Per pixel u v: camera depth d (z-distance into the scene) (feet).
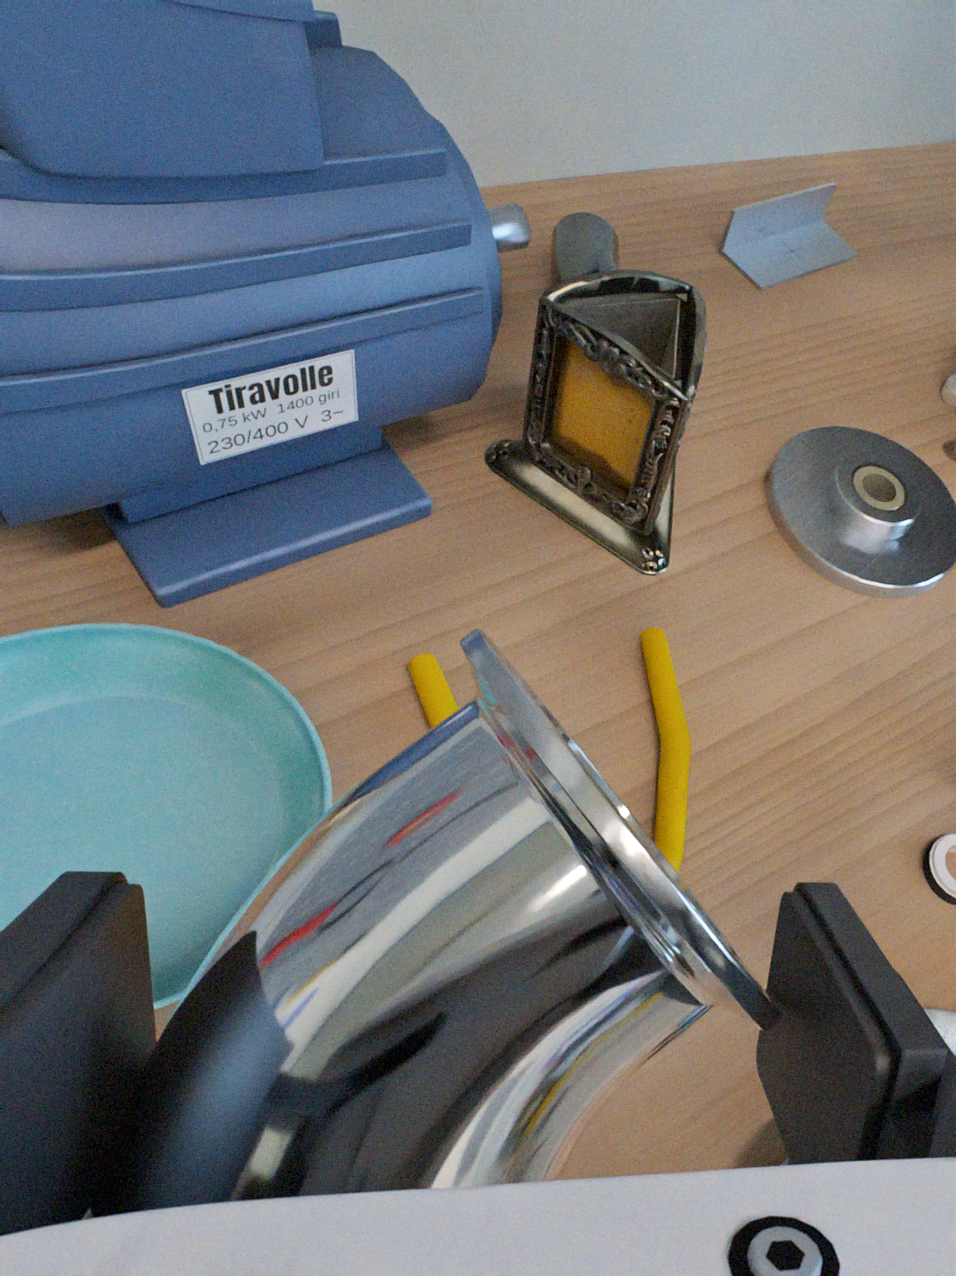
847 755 1.455
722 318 1.860
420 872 0.321
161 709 1.139
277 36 0.897
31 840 1.027
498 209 1.350
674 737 1.321
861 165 2.324
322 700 1.226
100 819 1.059
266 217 1.006
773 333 1.889
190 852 1.073
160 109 0.887
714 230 1.993
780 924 0.424
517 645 1.359
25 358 0.918
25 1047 0.271
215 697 1.151
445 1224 0.170
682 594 1.501
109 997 0.325
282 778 1.138
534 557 1.442
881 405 1.892
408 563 1.365
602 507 1.475
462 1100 0.318
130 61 0.857
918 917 1.359
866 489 1.726
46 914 0.311
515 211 1.361
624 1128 1.098
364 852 0.330
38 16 0.821
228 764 1.134
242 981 0.322
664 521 1.527
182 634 1.121
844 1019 0.343
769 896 1.298
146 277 0.935
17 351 0.913
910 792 1.461
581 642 1.396
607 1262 0.167
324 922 0.321
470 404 1.545
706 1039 1.178
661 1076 1.139
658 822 1.265
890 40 2.137
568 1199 0.180
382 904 0.319
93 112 0.867
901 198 2.309
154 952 1.014
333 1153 0.304
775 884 1.310
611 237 1.694
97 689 1.118
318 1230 0.164
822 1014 0.365
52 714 1.095
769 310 1.921
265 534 1.268
